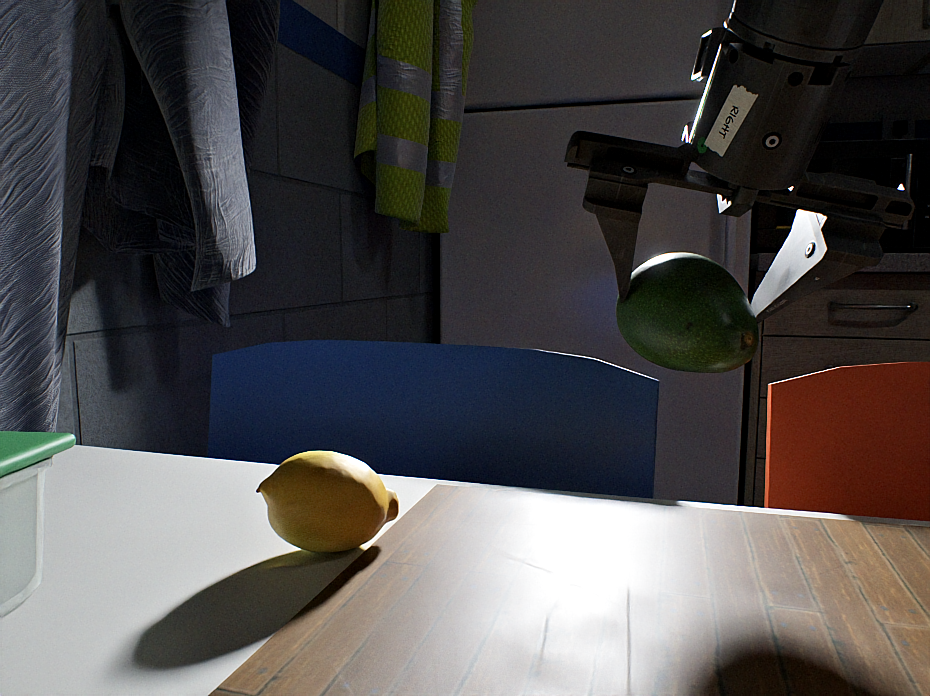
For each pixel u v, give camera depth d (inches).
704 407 60.41
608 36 58.96
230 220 24.63
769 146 11.99
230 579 12.65
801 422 18.87
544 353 21.59
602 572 12.83
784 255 14.85
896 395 18.88
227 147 24.74
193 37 23.67
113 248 28.21
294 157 43.04
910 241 63.19
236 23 29.27
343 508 12.95
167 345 32.69
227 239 24.58
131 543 14.25
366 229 53.55
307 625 10.94
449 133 52.85
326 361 24.58
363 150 49.95
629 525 15.15
